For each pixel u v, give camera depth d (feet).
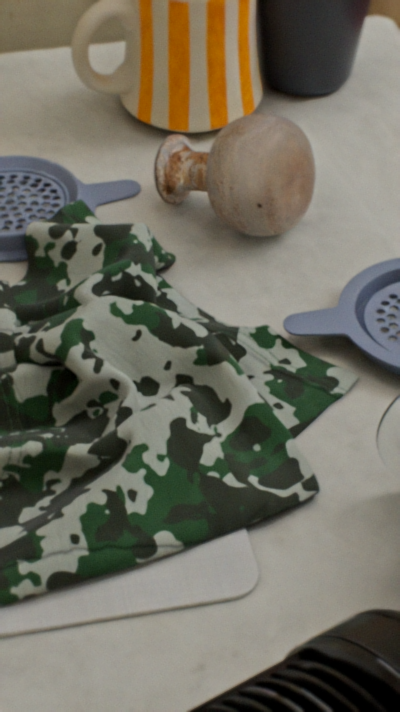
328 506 2.269
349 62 3.185
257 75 3.113
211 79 3.004
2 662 2.041
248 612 2.108
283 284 2.704
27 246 2.705
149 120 3.072
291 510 2.263
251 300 2.667
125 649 2.057
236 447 2.320
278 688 1.530
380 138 3.092
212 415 2.354
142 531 2.164
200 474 2.245
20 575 2.095
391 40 3.423
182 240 2.811
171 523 2.178
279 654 2.050
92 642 2.067
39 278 2.690
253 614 2.105
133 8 2.971
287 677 1.555
